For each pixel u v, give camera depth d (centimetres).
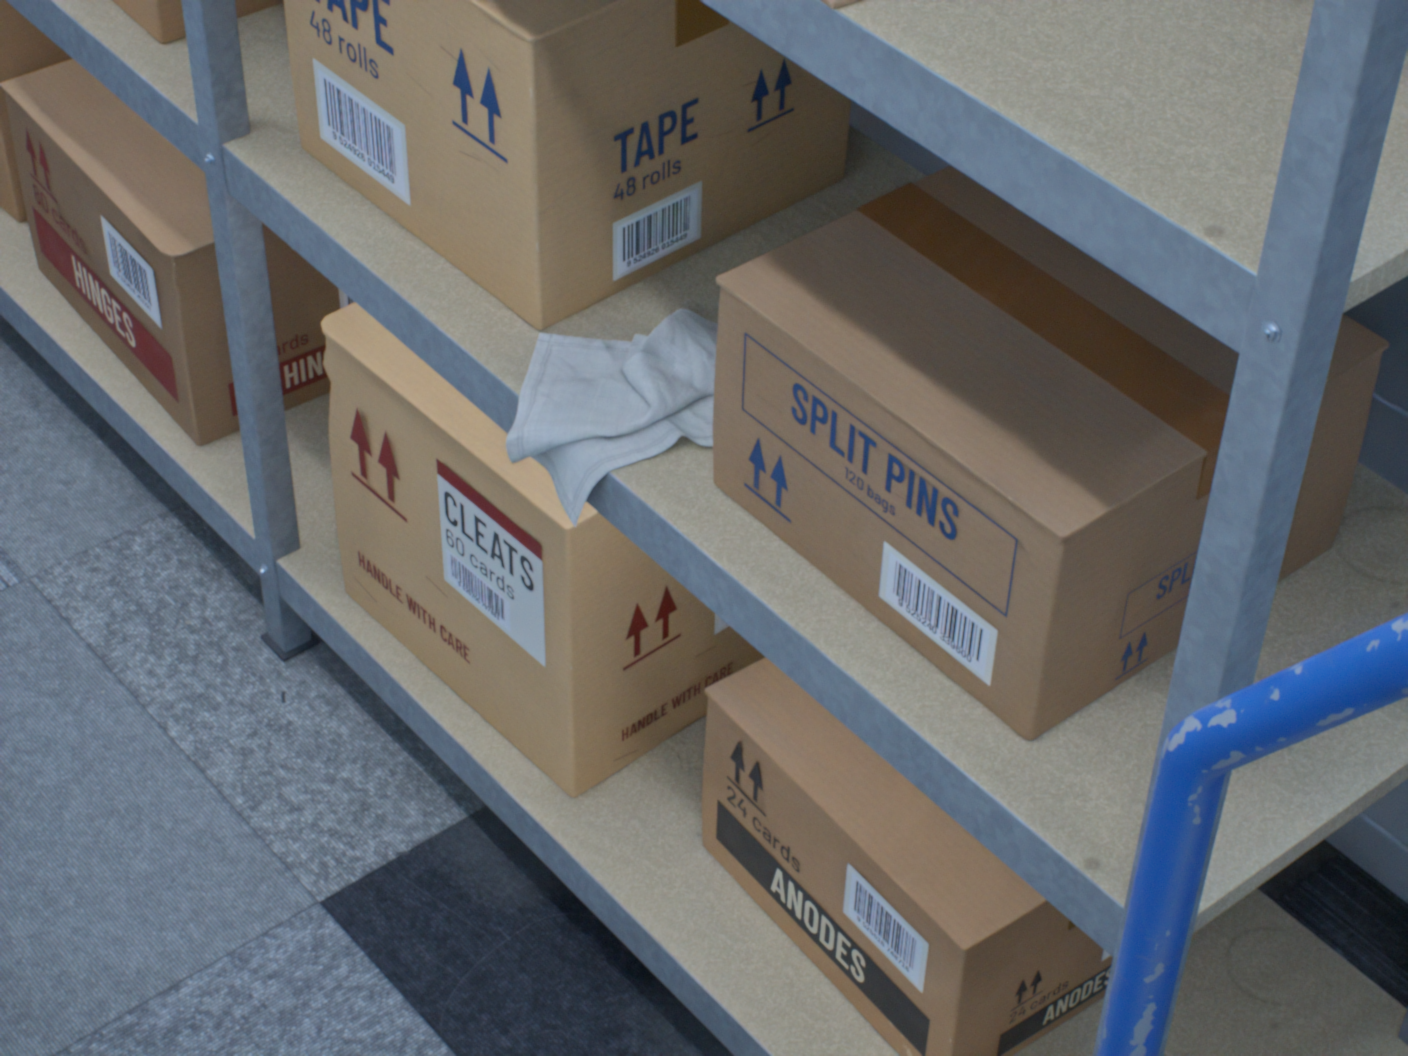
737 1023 188.7
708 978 191.4
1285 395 112.8
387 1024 202.3
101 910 210.2
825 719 186.8
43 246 249.3
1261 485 116.5
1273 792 147.7
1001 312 153.1
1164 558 147.9
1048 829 145.2
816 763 183.6
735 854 195.8
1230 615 122.3
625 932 198.0
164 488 248.9
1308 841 146.0
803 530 159.8
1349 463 157.4
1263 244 109.8
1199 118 120.4
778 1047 186.9
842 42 127.6
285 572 223.6
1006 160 121.4
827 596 159.0
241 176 194.1
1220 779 93.1
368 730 225.7
